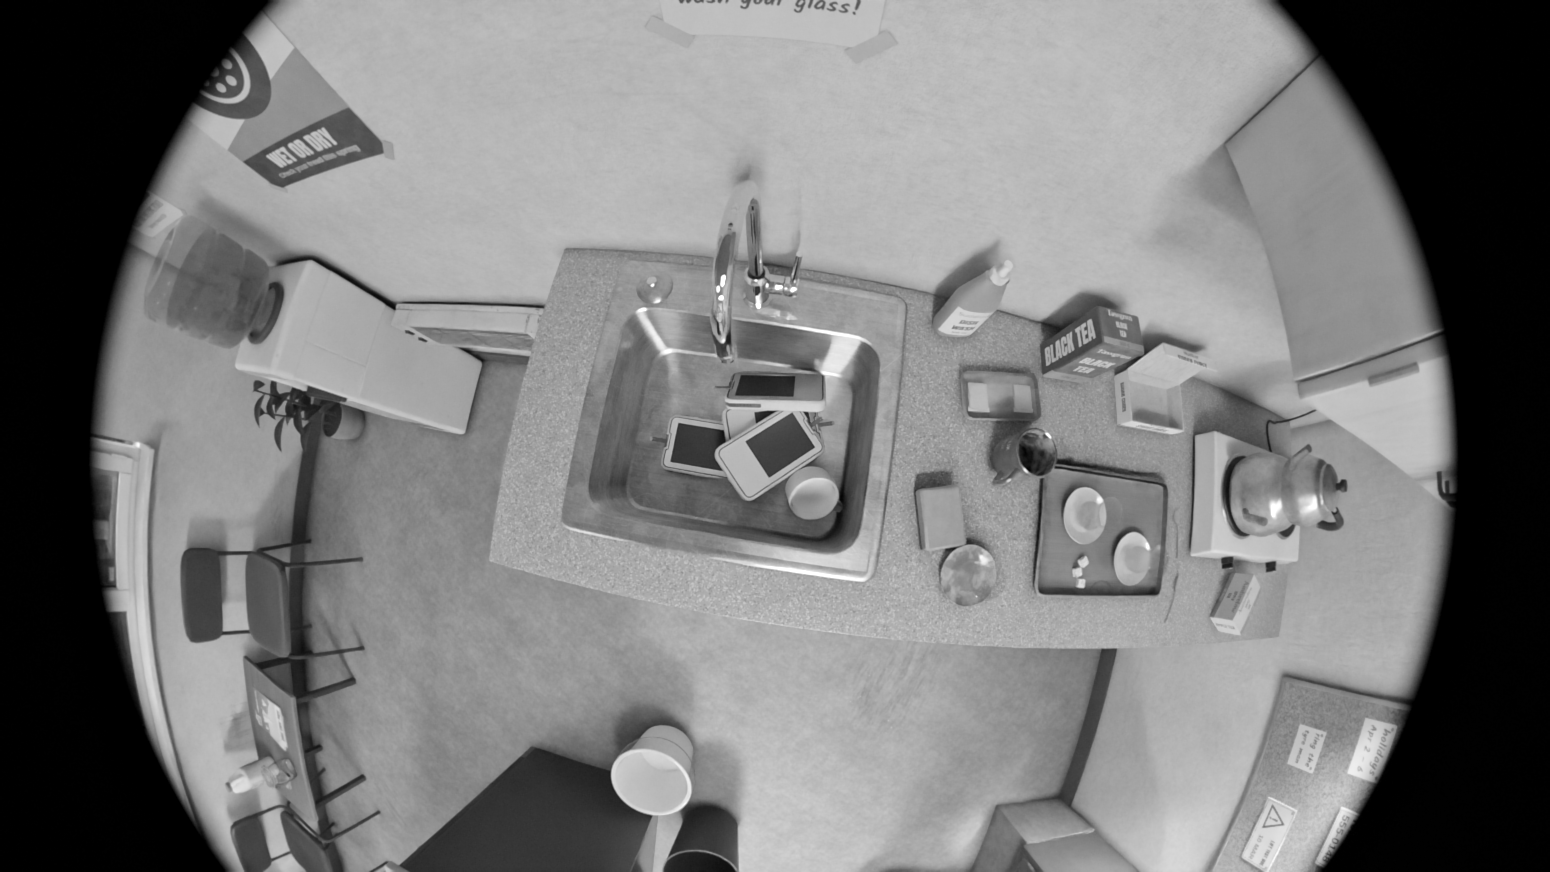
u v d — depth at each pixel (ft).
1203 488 2.300
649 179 1.893
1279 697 2.130
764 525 2.941
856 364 2.818
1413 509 1.125
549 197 2.047
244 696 3.427
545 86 1.271
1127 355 1.962
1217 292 1.598
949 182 1.614
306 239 2.206
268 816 3.048
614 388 2.560
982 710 5.056
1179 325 2.029
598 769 4.871
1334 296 0.536
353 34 0.734
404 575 5.193
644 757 4.951
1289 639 2.260
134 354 1.661
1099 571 2.348
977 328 2.539
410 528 5.280
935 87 1.152
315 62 0.771
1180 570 2.357
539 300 3.493
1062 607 2.335
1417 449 0.509
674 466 2.898
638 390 2.929
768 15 0.973
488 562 5.246
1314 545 2.206
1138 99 0.876
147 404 1.997
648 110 1.438
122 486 1.655
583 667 5.101
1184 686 3.472
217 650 3.079
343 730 4.798
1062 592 2.320
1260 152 0.680
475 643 5.102
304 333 2.548
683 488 2.966
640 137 1.600
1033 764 4.934
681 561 2.362
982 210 1.730
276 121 0.975
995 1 0.758
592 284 2.557
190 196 1.137
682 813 4.855
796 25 1.002
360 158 1.482
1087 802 4.264
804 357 2.905
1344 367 0.539
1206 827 2.297
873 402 2.537
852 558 2.363
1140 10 0.573
